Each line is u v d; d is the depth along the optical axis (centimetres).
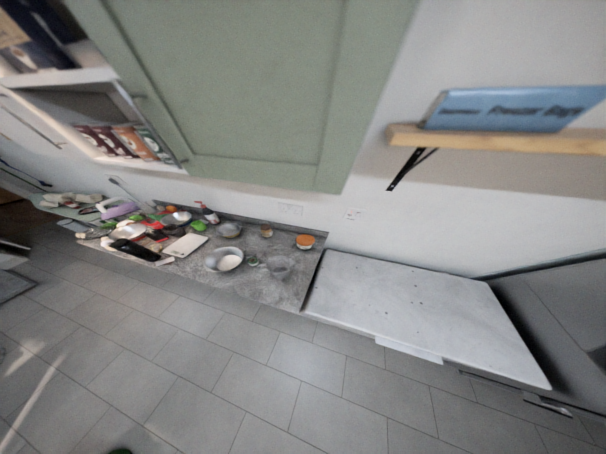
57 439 81.9
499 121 23.3
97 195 122.0
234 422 86.1
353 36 14.7
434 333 54.7
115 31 19.4
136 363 106.1
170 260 73.8
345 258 81.8
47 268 169.0
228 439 81.7
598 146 18.5
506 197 42.2
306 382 98.5
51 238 207.8
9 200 278.9
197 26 17.4
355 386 97.0
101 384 98.1
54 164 109.3
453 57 25.7
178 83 23.0
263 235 84.8
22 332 120.9
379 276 73.1
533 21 21.4
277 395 94.1
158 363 106.0
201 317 129.1
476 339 53.2
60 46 27.6
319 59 16.9
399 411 89.0
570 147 19.2
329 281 71.0
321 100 19.9
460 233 57.8
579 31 21.1
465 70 26.5
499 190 41.2
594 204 37.8
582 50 22.2
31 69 33.1
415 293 66.4
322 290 67.6
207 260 67.5
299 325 124.2
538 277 57.6
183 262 73.3
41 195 131.7
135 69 22.5
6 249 188.1
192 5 16.2
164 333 120.1
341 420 86.5
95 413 88.8
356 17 13.7
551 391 45.9
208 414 88.4
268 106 22.3
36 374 101.8
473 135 21.2
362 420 86.5
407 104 32.1
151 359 107.7
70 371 103.0
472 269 75.2
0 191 268.5
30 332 120.9
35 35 27.6
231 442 81.0
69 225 197.7
